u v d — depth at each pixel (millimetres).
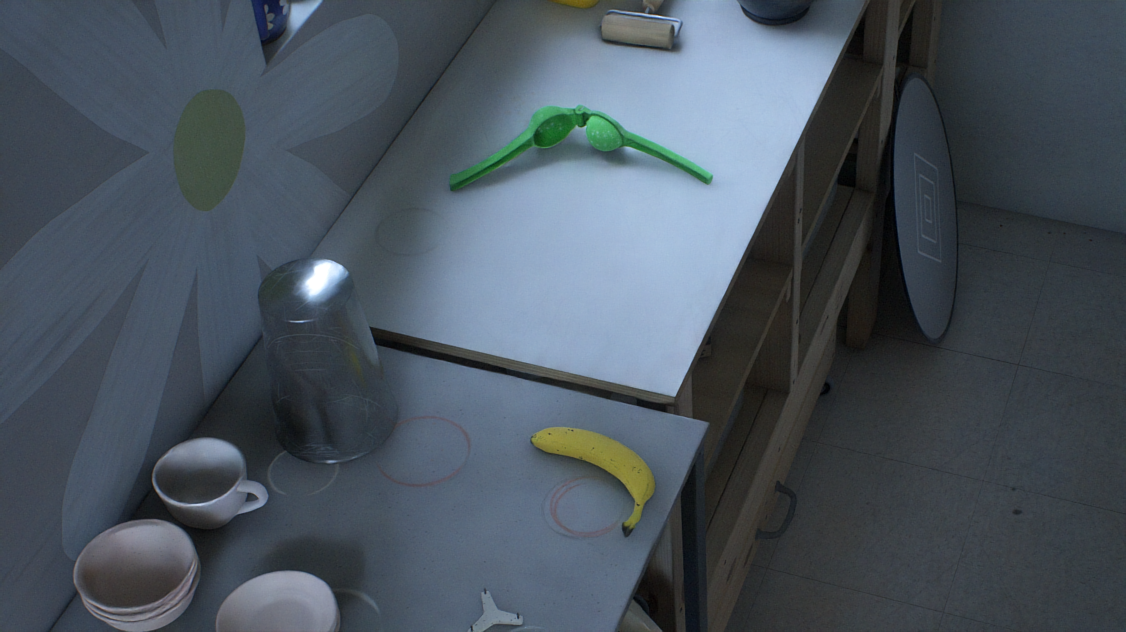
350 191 2267
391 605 1843
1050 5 3287
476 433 2008
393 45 2290
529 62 2467
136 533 1832
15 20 1566
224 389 2060
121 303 1826
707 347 2434
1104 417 3251
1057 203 3600
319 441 1958
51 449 1765
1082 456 3187
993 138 3538
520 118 2381
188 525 1889
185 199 1897
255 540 1905
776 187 2281
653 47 2488
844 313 3448
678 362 2062
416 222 2237
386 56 2278
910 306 3131
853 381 3322
